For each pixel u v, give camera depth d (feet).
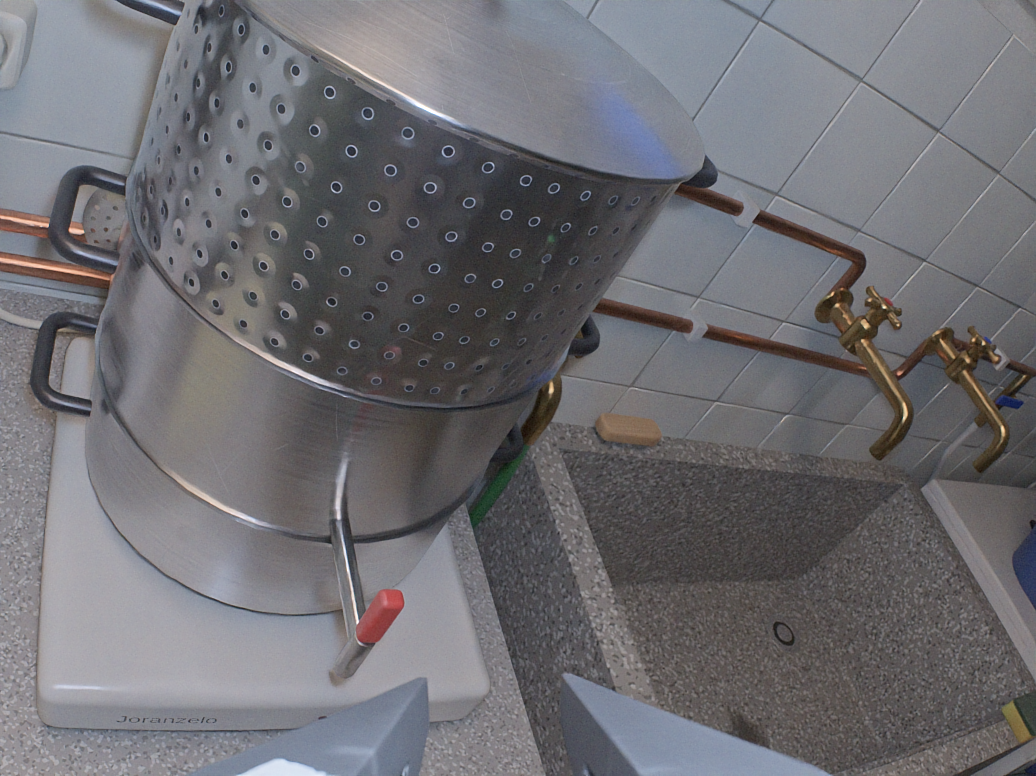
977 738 3.218
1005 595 4.237
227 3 0.912
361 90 0.886
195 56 0.981
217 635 1.551
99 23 1.712
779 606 4.878
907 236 3.155
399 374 1.157
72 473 1.628
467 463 1.443
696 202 2.708
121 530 1.489
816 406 3.910
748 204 2.669
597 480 3.537
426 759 1.821
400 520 1.456
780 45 2.321
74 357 1.847
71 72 1.774
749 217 2.693
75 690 1.323
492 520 3.364
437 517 1.569
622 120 1.094
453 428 1.302
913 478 4.945
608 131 1.049
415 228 0.992
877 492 4.563
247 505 1.323
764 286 3.130
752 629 4.609
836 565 4.922
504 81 0.972
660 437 3.481
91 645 1.395
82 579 1.478
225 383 1.173
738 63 2.334
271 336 1.106
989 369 4.210
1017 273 3.599
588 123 1.028
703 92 2.382
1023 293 3.748
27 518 1.727
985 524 4.723
